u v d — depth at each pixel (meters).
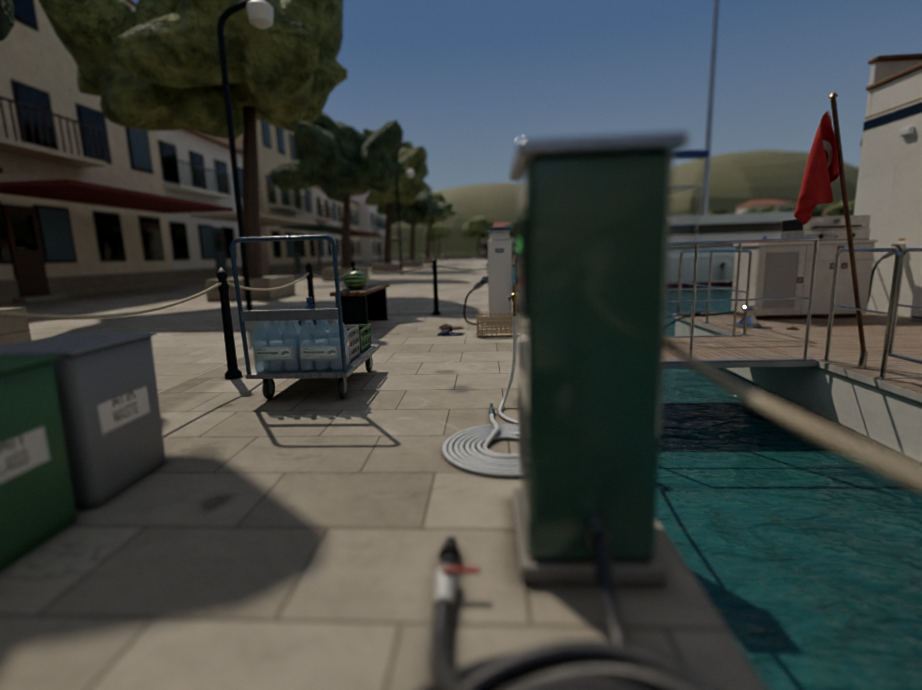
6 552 1.402
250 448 2.239
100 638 1.129
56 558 1.443
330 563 1.379
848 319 5.399
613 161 1.084
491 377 3.376
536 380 1.185
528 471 1.244
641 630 1.102
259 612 1.196
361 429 2.440
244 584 1.301
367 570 1.343
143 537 1.539
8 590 1.307
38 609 1.231
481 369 3.617
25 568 1.400
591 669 0.895
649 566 1.244
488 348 4.402
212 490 1.840
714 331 5.196
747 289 4.580
